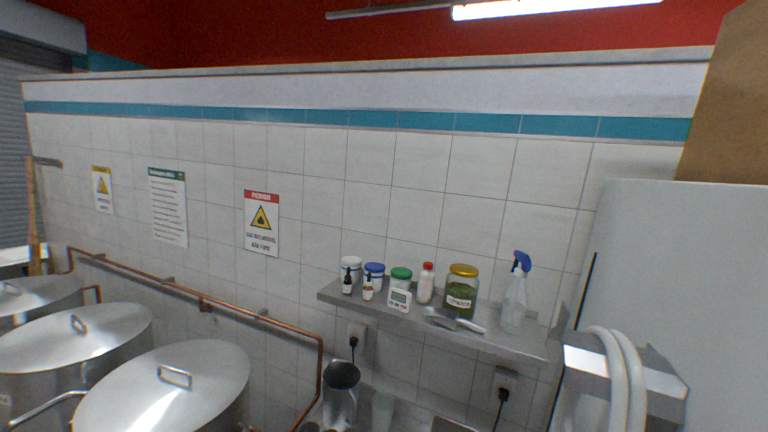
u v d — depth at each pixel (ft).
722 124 1.521
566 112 2.639
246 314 4.748
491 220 3.047
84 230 6.311
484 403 3.410
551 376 3.070
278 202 4.091
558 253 2.856
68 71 13.400
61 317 4.342
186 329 5.458
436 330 2.707
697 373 1.206
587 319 2.412
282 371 4.640
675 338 1.366
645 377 1.318
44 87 5.989
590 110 2.575
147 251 5.531
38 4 12.468
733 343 1.068
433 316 2.686
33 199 6.497
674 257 1.470
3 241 12.420
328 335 4.153
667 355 1.400
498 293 3.141
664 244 1.568
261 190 4.192
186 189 4.814
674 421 1.230
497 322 2.892
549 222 2.842
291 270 4.221
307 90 3.636
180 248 5.130
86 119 5.595
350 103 3.442
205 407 3.081
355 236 3.714
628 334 1.766
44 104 6.097
